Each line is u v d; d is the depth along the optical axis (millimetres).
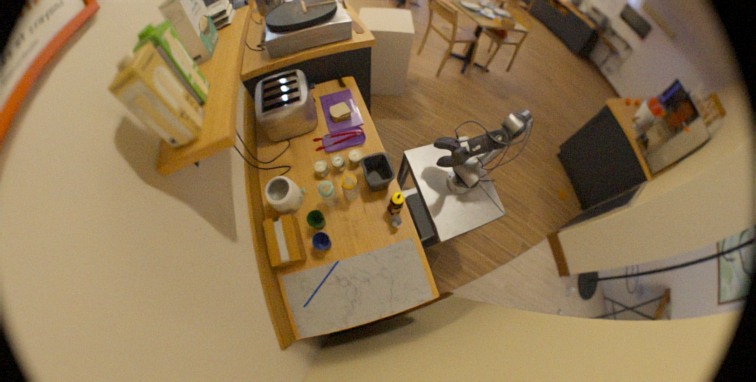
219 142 333
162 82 214
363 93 1366
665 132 552
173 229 333
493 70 2230
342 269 791
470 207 863
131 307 166
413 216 1348
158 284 245
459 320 793
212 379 252
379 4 2814
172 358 195
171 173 338
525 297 1344
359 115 1029
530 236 1518
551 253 1458
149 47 170
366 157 834
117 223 190
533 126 1929
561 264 1353
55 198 74
